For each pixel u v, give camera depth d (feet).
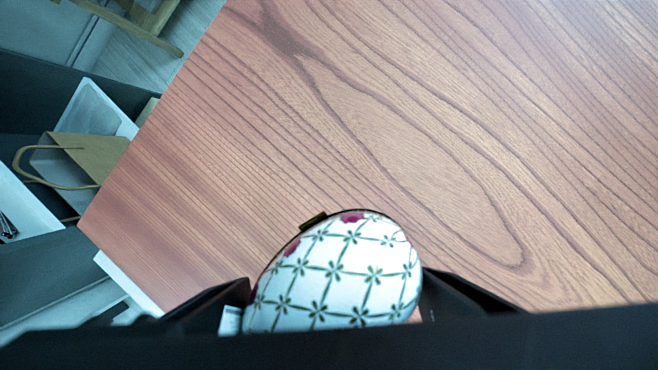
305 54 0.747
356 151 0.775
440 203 0.763
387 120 0.744
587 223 0.709
